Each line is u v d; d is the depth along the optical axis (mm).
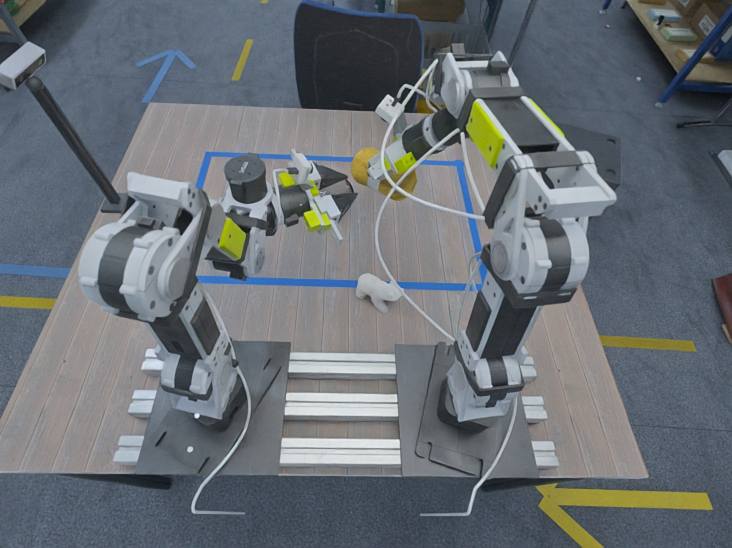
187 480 1325
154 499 1292
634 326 1717
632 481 1383
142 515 1267
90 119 2301
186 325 441
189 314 435
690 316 1756
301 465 658
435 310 844
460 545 1260
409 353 740
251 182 573
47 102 716
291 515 1284
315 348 786
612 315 1742
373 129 1162
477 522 1296
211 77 2579
